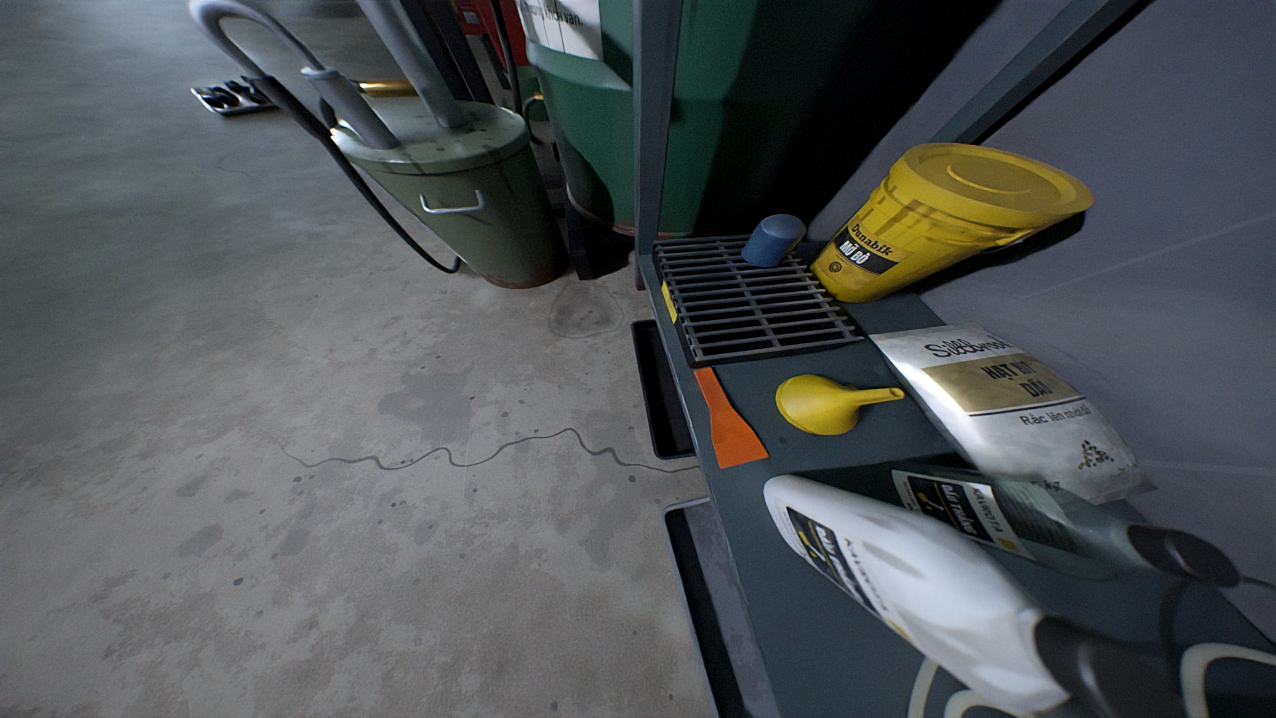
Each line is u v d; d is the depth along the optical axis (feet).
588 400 1.670
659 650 1.105
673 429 1.585
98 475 1.355
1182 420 0.967
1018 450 0.899
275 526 1.273
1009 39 1.172
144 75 4.298
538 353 1.836
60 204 2.488
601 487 1.415
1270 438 0.838
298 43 0.815
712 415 1.145
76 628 1.073
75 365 1.660
